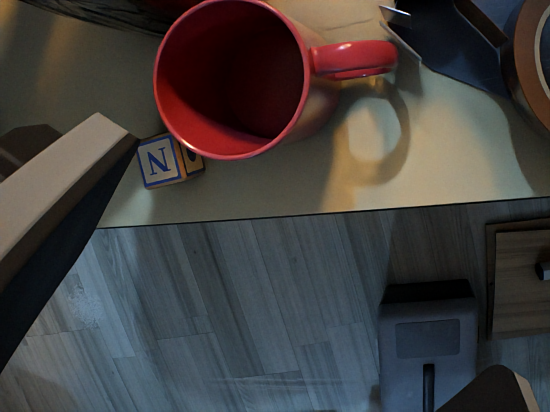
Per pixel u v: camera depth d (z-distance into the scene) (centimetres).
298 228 111.2
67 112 37.1
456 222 100.7
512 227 95.6
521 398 6.6
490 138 28.6
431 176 30.2
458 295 92.8
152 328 129.2
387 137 30.6
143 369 133.7
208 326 123.6
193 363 127.8
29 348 148.6
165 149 31.3
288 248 112.8
